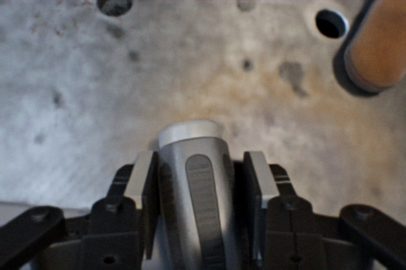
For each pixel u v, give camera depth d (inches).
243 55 7.04
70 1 7.02
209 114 6.69
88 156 6.33
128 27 6.98
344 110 6.94
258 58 7.05
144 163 5.31
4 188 6.07
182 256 5.04
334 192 6.54
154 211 5.21
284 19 7.32
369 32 6.56
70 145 6.35
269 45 7.14
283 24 7.28
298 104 6.89
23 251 3.44
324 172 6.61
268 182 4.79
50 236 3.77
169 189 5.31
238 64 6.98
